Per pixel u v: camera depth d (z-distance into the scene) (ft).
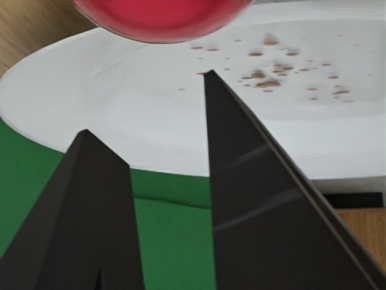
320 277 0.302
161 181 5.104
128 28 0.581
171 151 1.330
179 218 4.981
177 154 1.342
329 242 0.310
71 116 1.169
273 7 0.815
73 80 1.037
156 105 1.243
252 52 1.059
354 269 0.296
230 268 0.328
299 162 1.375
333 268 0.301
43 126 1.192
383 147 1.312
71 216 0.420
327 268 0.303
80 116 1.173
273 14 0.839
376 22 0.968
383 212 14.454
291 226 0.325
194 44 1.037
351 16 0.849
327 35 1.005
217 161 0.374
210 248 5.004
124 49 0.940
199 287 4.920
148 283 4.817
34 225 0.418
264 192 0.345
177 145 1.312
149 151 1.324
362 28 0.985
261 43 1.031
